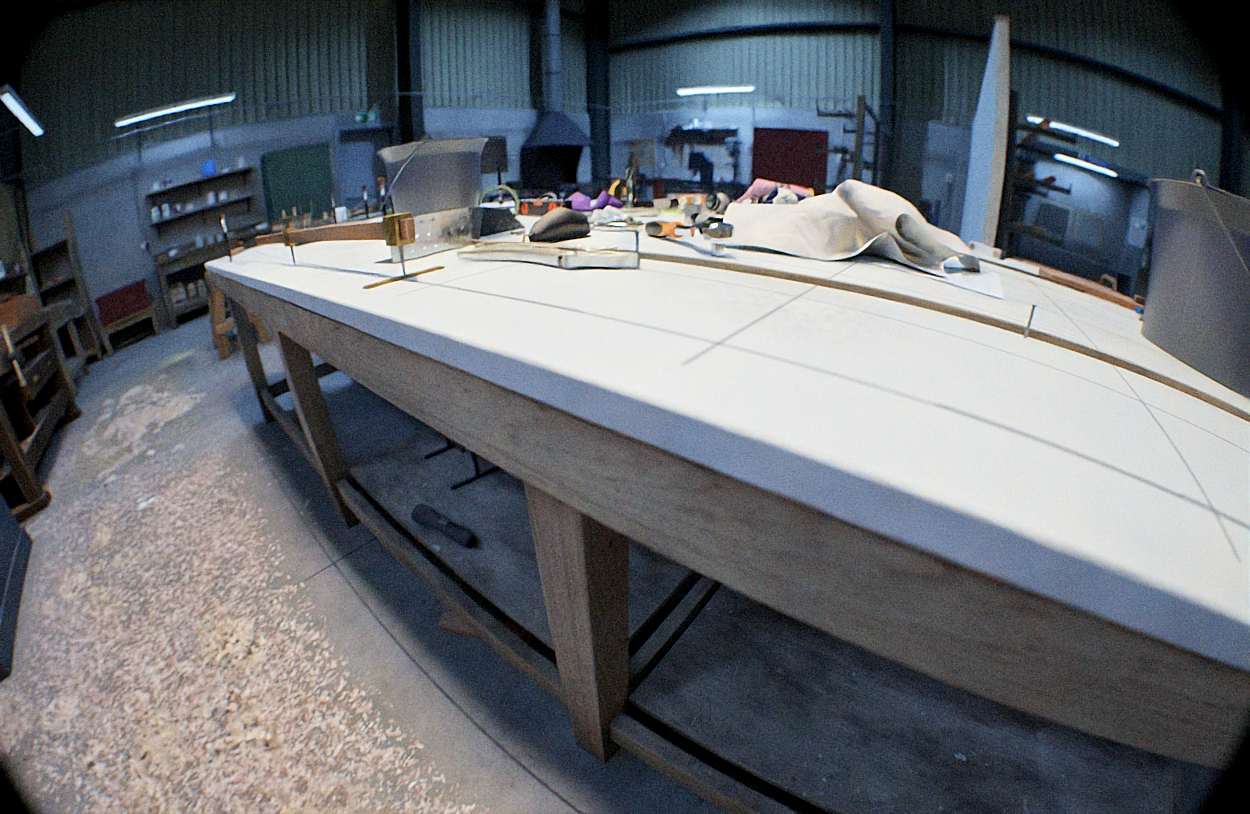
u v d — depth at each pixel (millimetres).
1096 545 102
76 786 337
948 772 460
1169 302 305
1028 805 362
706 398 198
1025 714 499
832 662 677
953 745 496
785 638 732
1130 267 3656
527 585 858
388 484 1135
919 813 418
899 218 505
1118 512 113
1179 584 76
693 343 258
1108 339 333
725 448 184
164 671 703
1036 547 113
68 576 835
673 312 312
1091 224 4108
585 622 462
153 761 493
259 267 808
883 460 154
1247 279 175
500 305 338
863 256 585
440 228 608
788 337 269
